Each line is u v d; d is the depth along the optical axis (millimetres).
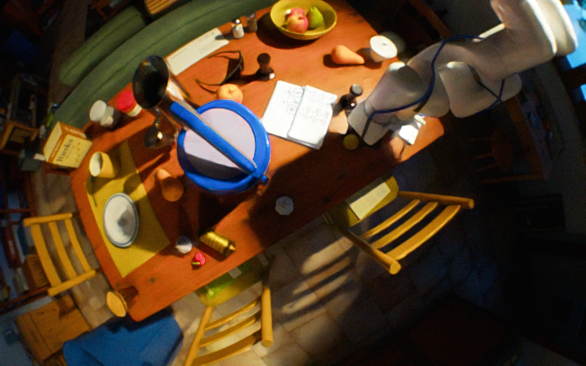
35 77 857
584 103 584
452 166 1549
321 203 626
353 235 801
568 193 1003
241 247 591
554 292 1331
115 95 528
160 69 355
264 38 612
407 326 1464
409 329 1282
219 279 851
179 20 524
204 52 580
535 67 847
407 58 1527
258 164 376
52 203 1022
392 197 978
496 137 1117
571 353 361
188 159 324
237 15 639
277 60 617
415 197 841
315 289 1368
